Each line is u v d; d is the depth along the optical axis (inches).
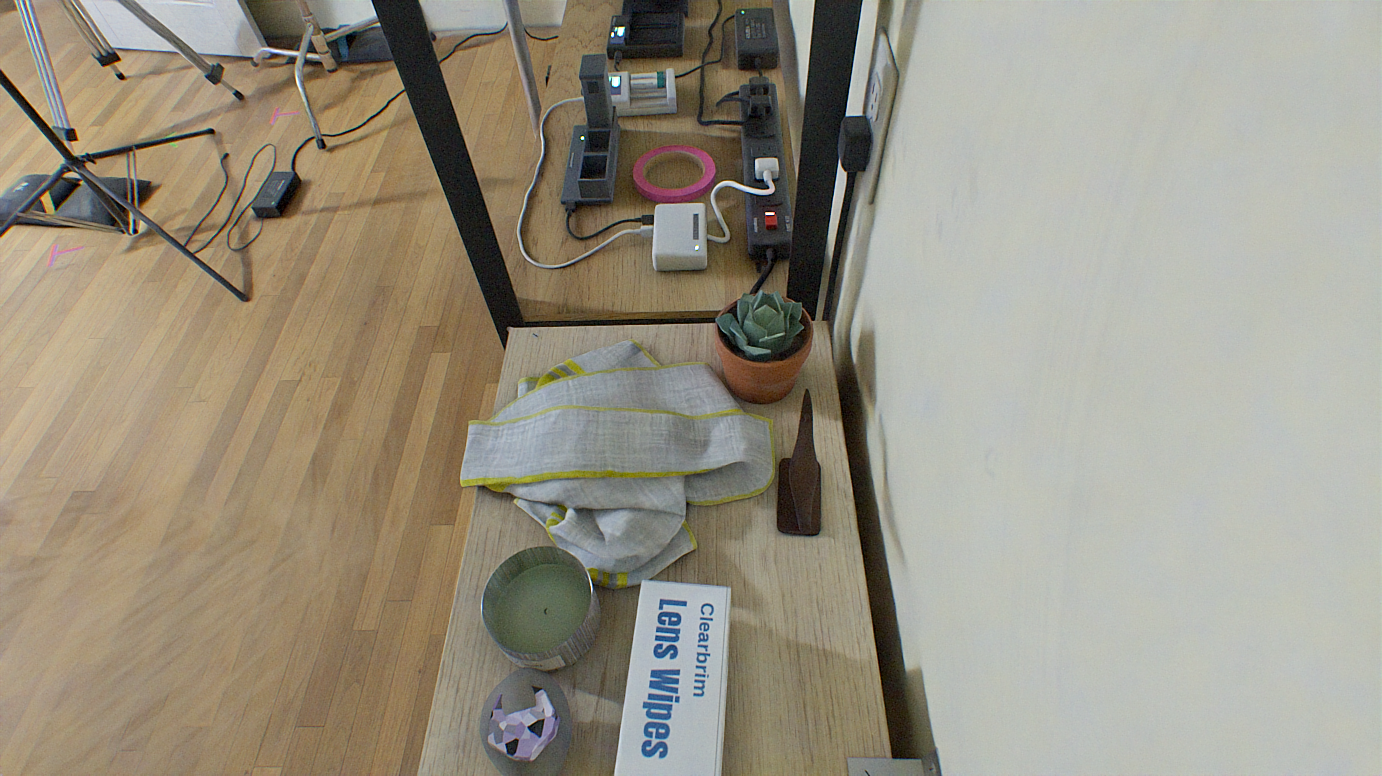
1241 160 7.11
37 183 95.52
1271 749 6.86
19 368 79.37
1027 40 11.82
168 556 64.65
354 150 101.12
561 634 20.45
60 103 97.11
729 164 37.32
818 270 29.06
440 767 19.12
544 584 21.38
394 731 54.84
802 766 18.71
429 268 85.71
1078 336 10.35
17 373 78.94
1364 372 5.81
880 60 21.08
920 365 18.29
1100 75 9.64
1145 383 8.76
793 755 18.87
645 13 45.41
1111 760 9.68
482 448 24.63
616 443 23.29
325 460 70.00
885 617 22.64
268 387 75.90
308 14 103.50
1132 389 9.03
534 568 21.68
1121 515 9.33
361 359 77.60
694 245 32.13
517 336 28.22
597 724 19.56
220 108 109.55
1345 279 5.97
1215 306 7.51
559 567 21.67
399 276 85.14
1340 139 5.99
